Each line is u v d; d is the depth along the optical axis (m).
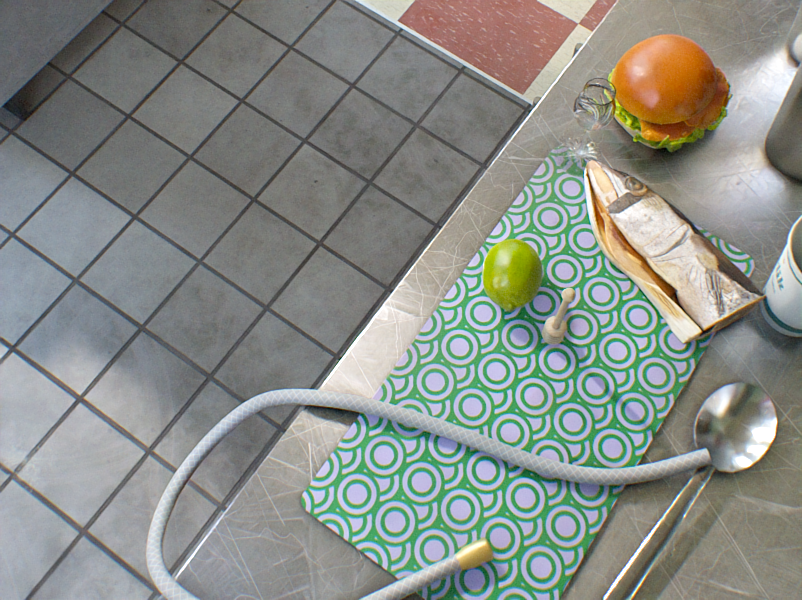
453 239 1.123
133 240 2.073
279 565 0.978
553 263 1.108
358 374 1.057
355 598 0.966
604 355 1.065
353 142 2.175
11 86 2.089
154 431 1.910
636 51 1.143
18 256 2.055
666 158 1.169
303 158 2.157
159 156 2.155
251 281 2.038
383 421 1.032
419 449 1.021
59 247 2.064
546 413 1.038
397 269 2.053
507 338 1.071
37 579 1.801
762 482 1.017
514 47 2.283
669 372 1.058
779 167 1.154
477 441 1.012
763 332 1.083
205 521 1.843
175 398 1.937
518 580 0.971
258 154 2.160
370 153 2.165
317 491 1.003
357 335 1.993
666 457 1.026
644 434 1.031
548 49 2.282
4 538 1.829
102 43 2.273
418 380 1.051
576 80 1.212
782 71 1.221
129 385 1.946
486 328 1.076
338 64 2.258
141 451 1.894
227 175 2.138
